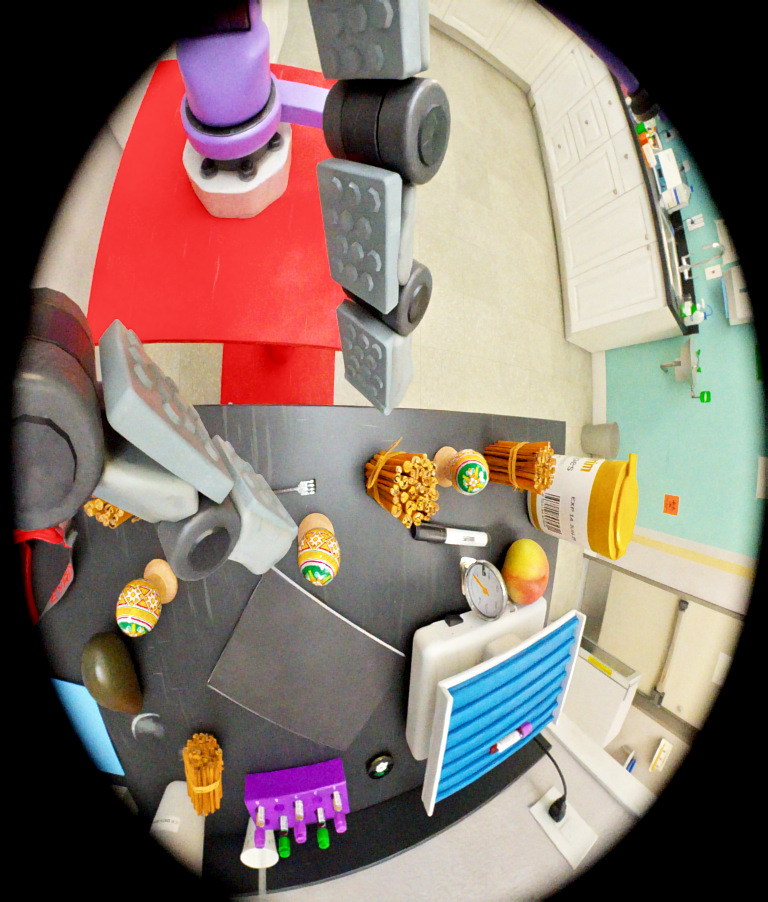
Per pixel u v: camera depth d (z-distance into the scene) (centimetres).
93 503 12.7
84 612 18.0
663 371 134.5
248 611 25.4
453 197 136.0
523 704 28.5
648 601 148.5
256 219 27.5
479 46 133.7
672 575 124.4
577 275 153.9
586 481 30.8
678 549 122.1
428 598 34.9
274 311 29.4
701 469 108.7
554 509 35.3
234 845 23.0
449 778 24.4
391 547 32.4
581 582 209.4
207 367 96.5
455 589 36.6
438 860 25.4
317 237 30.6
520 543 37.0
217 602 24.9
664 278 92.6
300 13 89.2
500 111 150.6
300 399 111.1
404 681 34.4
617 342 161.3
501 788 34.6
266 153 23.2
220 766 22.2
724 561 88.2
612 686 114.8
